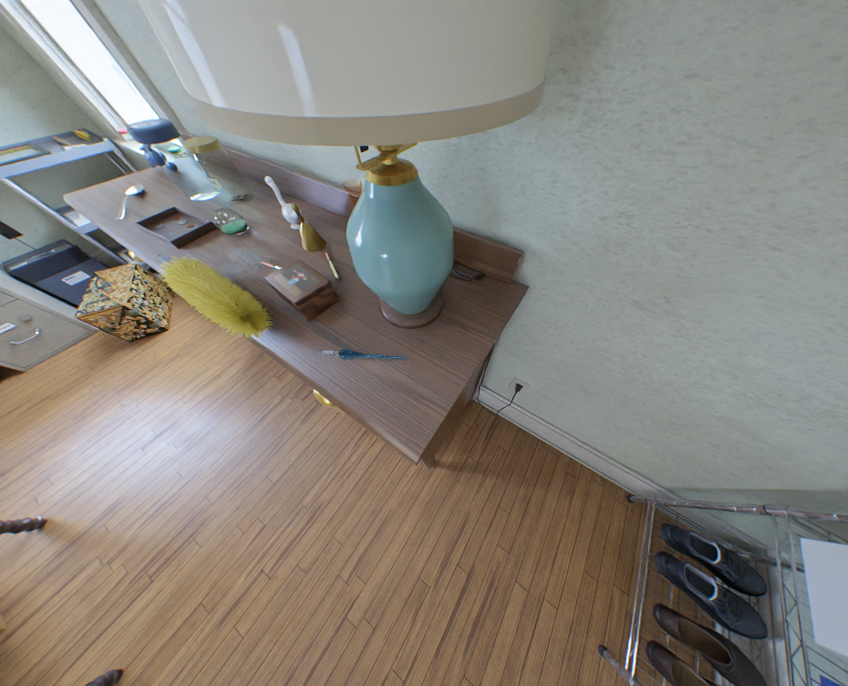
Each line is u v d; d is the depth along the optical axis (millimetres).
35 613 865
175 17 121
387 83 127
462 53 128
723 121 266
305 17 109
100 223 688
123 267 1535
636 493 1055
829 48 210
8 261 1429
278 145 707
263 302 511
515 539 982
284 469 1126
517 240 508
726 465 655
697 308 415
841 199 261
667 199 336
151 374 1404
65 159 1286
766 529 766
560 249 471
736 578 757
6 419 1257
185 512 1033
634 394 650
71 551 961
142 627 846
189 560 946
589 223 411
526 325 686
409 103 135
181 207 734
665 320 460
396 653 813
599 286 483
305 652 814
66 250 1501
